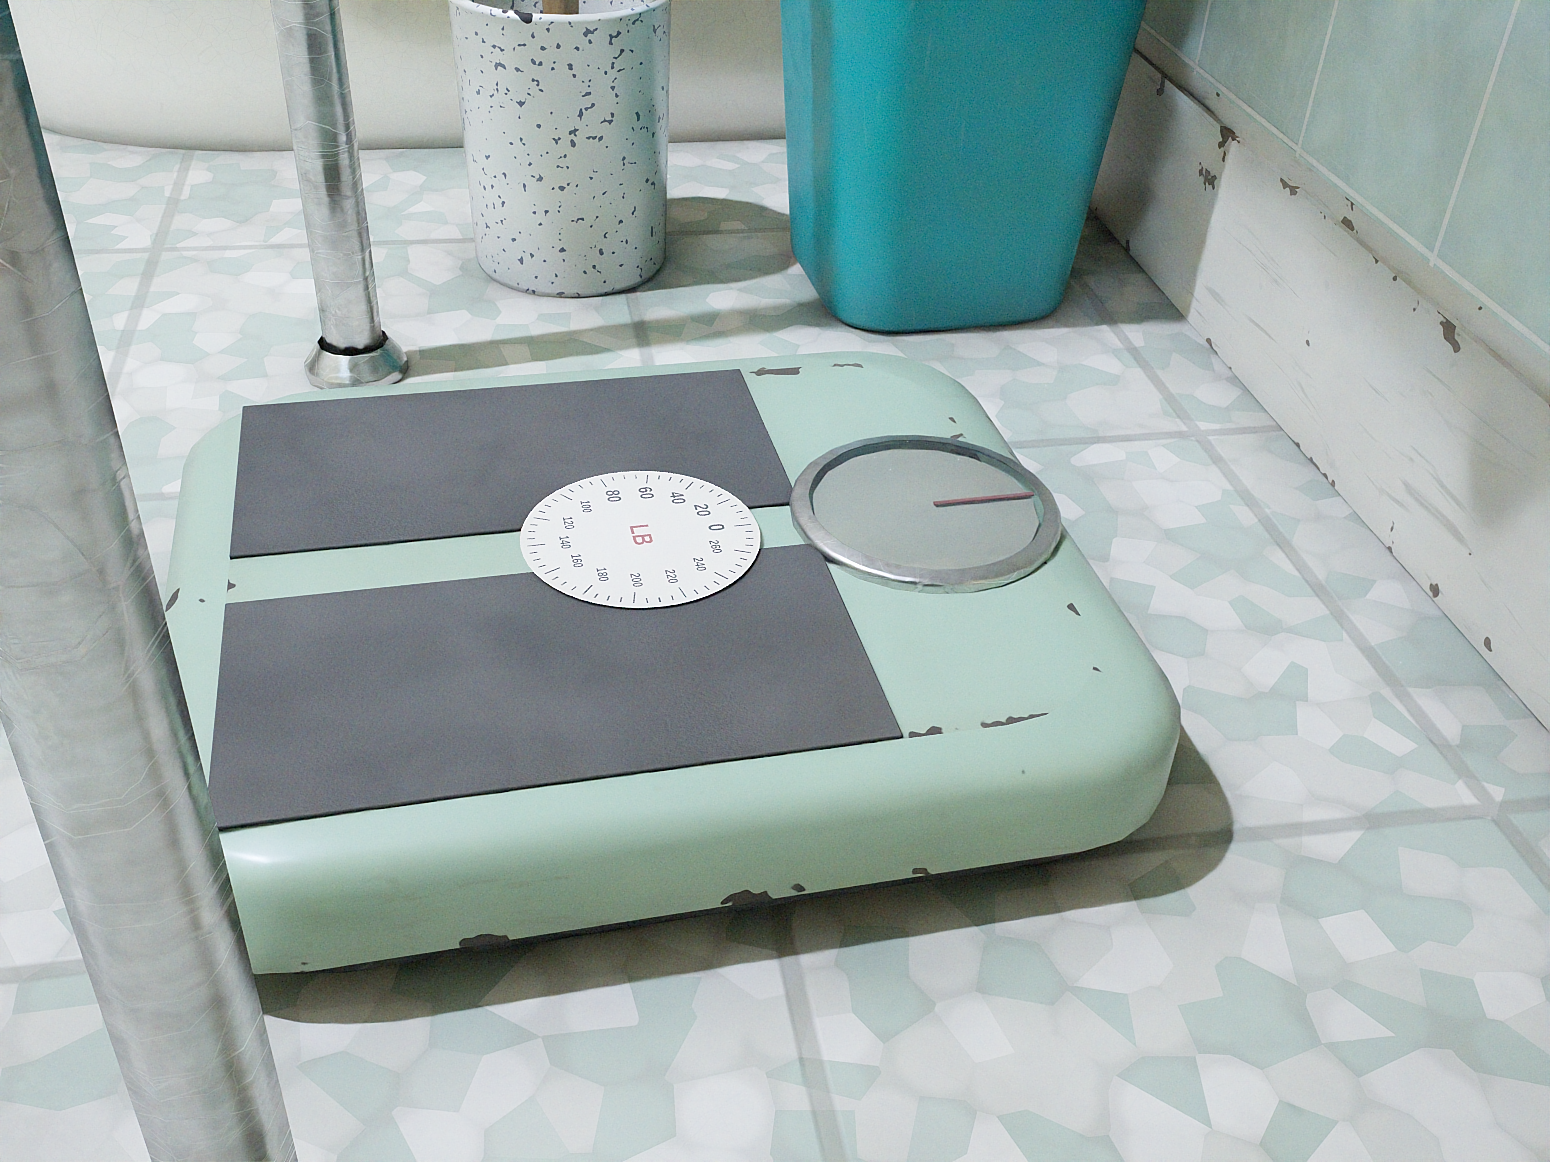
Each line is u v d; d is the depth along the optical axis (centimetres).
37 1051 38.2
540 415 53.9
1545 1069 39.7
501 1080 38.0
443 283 74.2
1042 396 67.6
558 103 67.6
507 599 45.2
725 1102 37.7
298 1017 39.3
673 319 72.2
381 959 38.5
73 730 21.2
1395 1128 38.0
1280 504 61.2
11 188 17.2
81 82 85.2
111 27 83.2
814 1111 37.6
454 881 37.5
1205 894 44.0
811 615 45.2
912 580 46.4
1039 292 72.2
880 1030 39.7
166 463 60.1
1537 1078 39.4
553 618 44.5
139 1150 36.1
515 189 70.5
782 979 40.9
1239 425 66.3
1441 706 51.4
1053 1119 37.8
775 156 89.9
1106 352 71.4
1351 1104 38.5
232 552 46.5
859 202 67.6
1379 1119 38.2
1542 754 49.6
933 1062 38.9
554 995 40.1
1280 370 65.8
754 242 79.8
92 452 19.4
